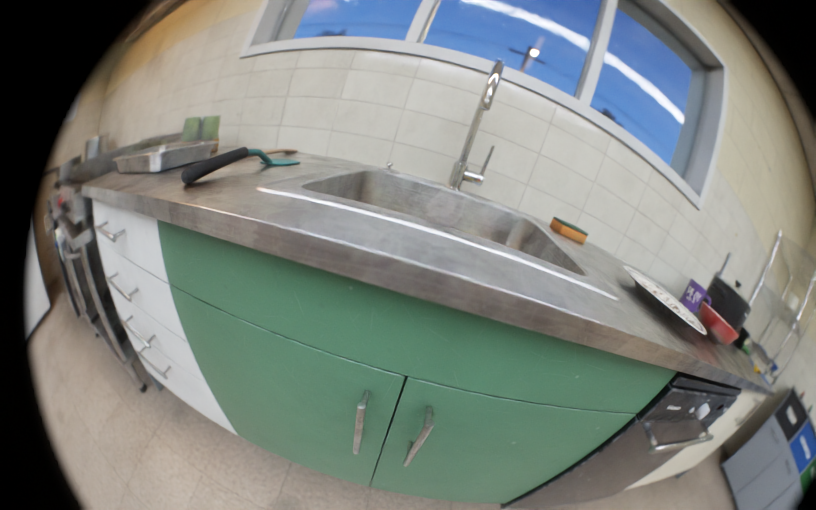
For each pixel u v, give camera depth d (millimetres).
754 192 501
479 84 573
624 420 377
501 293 204
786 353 673
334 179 421
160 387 591
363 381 333
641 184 665
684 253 766
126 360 433
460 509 732
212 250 239
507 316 215
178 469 417
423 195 633
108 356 463
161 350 394
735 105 313
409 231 254
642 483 724
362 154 704
